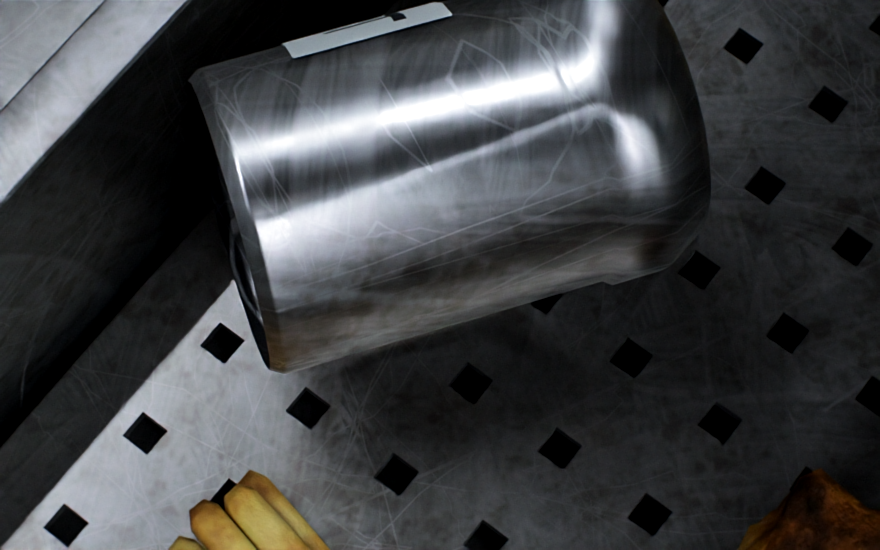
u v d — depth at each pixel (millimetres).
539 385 576
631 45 492
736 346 582
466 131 486
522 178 488
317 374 576
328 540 560
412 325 505
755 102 608
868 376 579
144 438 589
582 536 562
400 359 578
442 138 485
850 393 577
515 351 580
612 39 492
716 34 616
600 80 489
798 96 609
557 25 497
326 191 481
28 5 532
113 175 549
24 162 512
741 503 566
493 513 564
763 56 613
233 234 548
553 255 499
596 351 580
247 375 576
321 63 495
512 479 567
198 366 576
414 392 575
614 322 583
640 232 500
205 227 591
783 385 578
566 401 575
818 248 592
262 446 569
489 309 511
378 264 487
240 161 481
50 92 519
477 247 491
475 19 501
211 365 576
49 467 565
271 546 539
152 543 559
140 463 566
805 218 596
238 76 495
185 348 578
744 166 601
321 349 500
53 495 562
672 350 581
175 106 556
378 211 484
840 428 574
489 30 497
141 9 527
